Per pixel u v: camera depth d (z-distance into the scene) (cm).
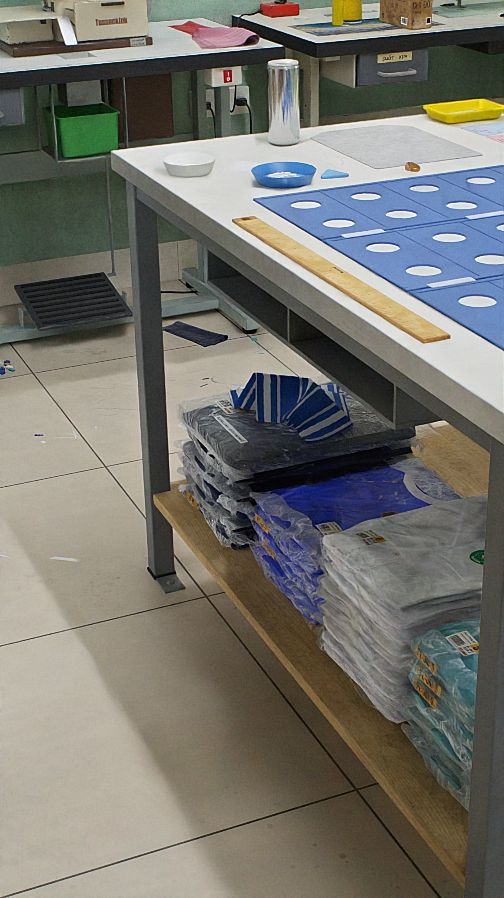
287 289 173.6
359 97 422.1
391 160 220.8
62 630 246.2
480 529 199.0
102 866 191.9
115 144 344.2
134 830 198.4
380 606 186.7
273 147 231.0
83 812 202.2
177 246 417.3
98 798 204.9
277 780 207.8
